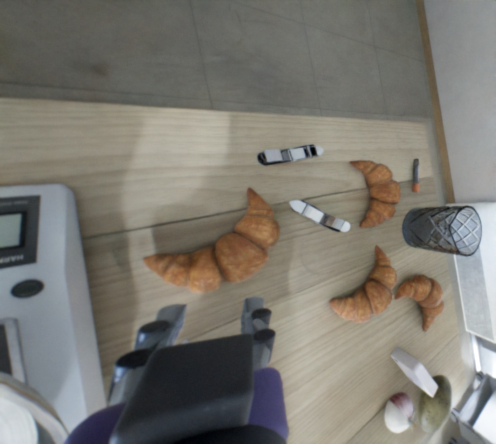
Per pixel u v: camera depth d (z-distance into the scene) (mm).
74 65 742
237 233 296
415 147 566
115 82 796
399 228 514
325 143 414
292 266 364
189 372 82
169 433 68
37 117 224
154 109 276
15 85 671
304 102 1220
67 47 735
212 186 306
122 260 252
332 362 394
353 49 1446
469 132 1712
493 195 1653
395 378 478
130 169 260
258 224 300
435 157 1895
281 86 1150
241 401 78
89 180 241
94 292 238
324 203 405
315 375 375
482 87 1586
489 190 1670
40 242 194
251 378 85
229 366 87
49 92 707
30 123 221
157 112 278
